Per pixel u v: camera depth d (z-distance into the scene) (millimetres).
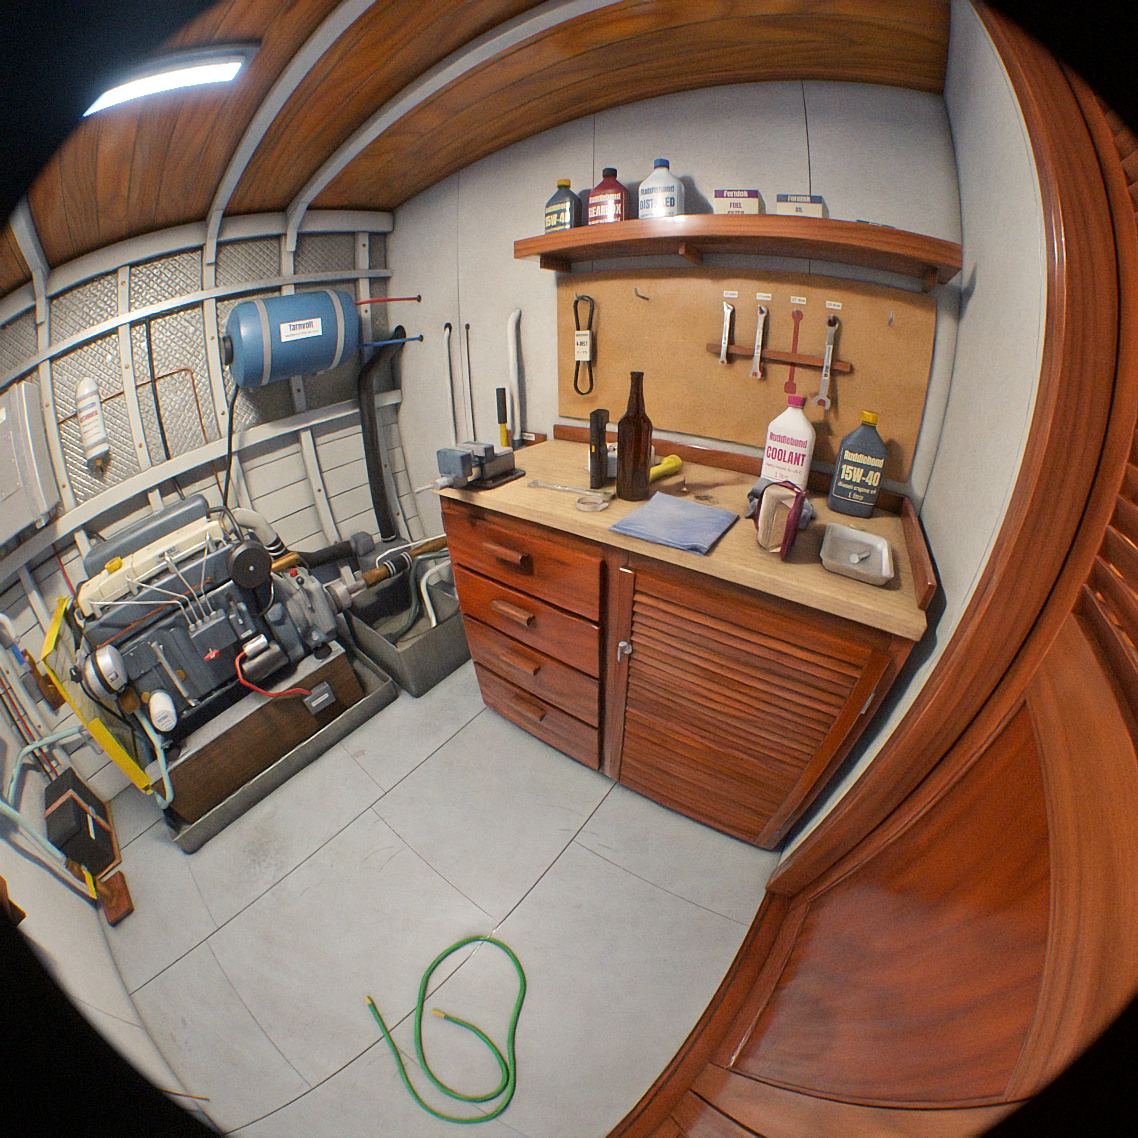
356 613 1678
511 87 569
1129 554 164
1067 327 185
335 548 1642
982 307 446
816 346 827
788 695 698
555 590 916
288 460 1445
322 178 745
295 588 1245
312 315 1035
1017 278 282
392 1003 543
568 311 1133
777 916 798
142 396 784
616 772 1135
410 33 258
